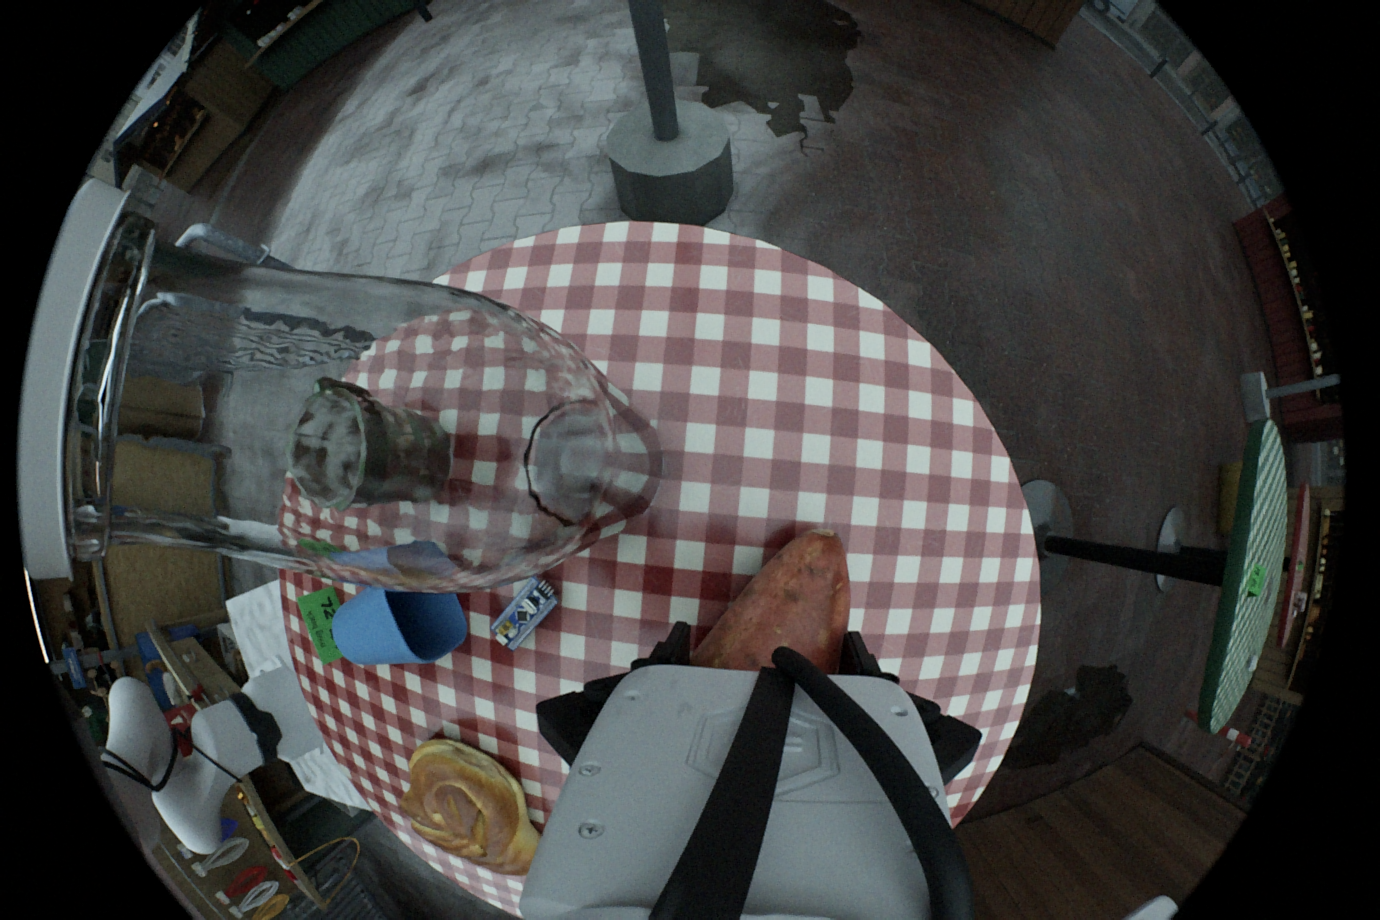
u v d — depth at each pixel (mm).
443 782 209
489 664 254
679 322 252
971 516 233
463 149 1434
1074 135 1180
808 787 73
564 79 1412
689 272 252
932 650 232
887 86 1289
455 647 233
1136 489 1136
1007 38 1220
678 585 246
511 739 251
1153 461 1124
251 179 1718
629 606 248
